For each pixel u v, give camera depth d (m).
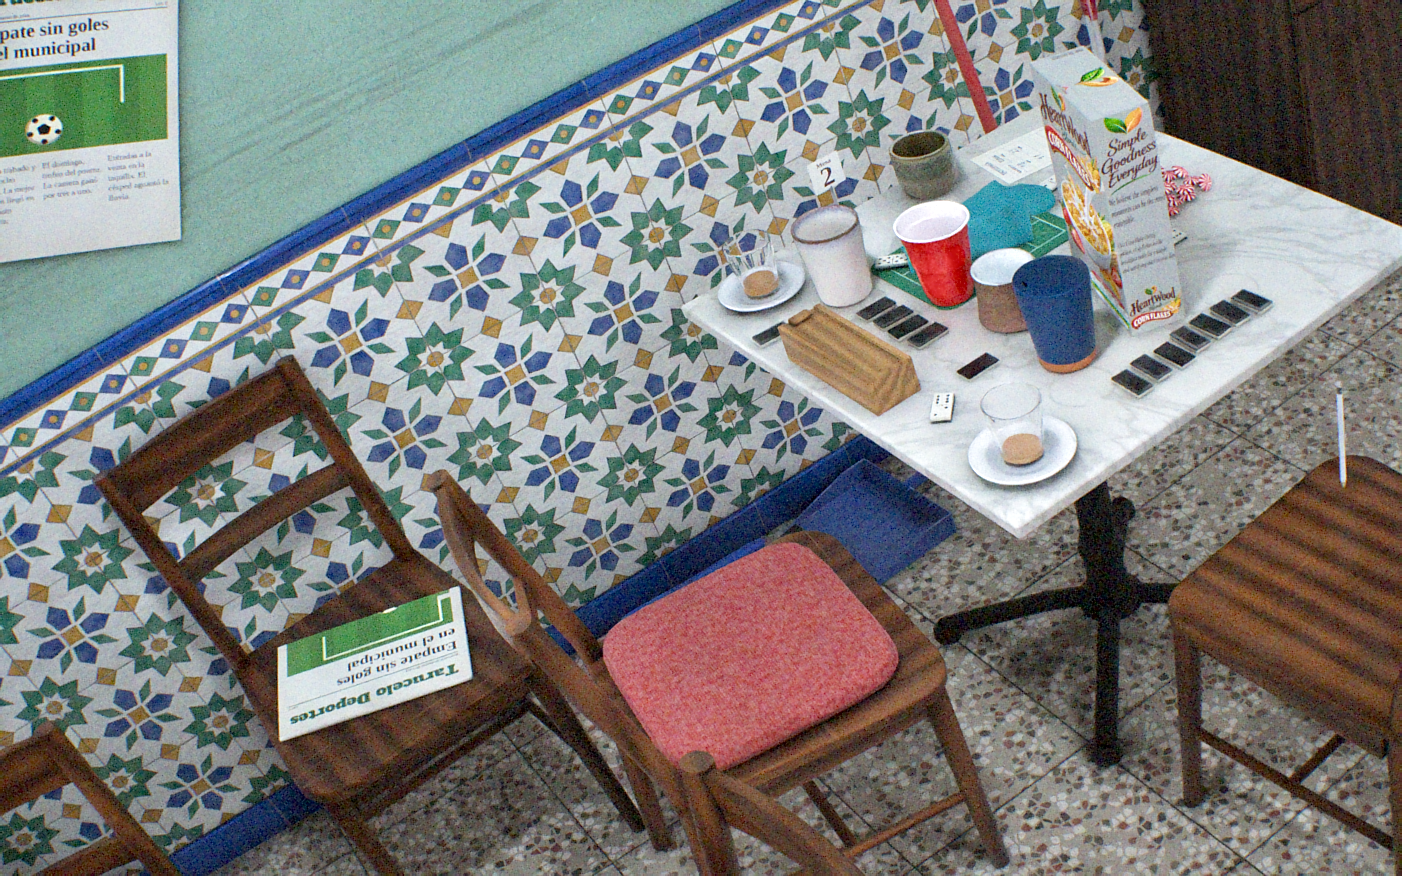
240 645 2.290
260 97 2.060
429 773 2.370
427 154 2.227
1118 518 2.568
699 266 2.558
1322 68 2.532
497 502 2.562
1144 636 2.432
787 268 2.166
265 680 2.259
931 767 2.355
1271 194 2.010
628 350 2.561
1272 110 2.648
